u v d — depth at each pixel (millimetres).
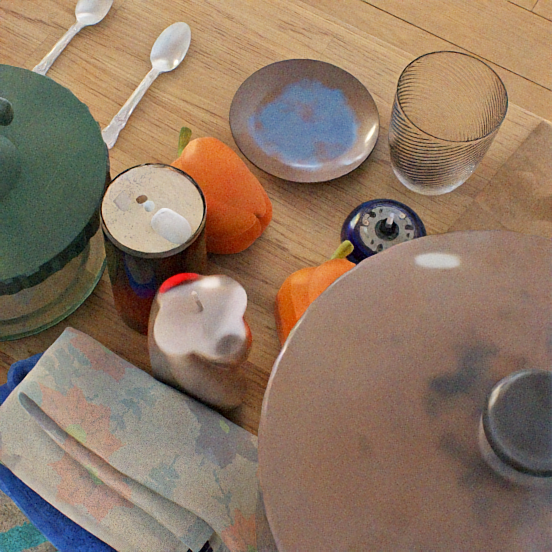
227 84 901
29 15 922
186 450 682
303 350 514
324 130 874
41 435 658
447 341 507
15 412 659
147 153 864
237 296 665
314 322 522
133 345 786
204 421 698
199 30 926
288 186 857
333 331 517
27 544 666
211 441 695
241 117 869
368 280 533
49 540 644
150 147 867
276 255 828
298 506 478
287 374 508
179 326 650
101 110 881
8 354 776
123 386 699
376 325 515
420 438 483
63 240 696
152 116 881
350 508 473
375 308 521
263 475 487
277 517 478
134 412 686
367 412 490
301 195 854
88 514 641
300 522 475
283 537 474
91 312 796
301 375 507
